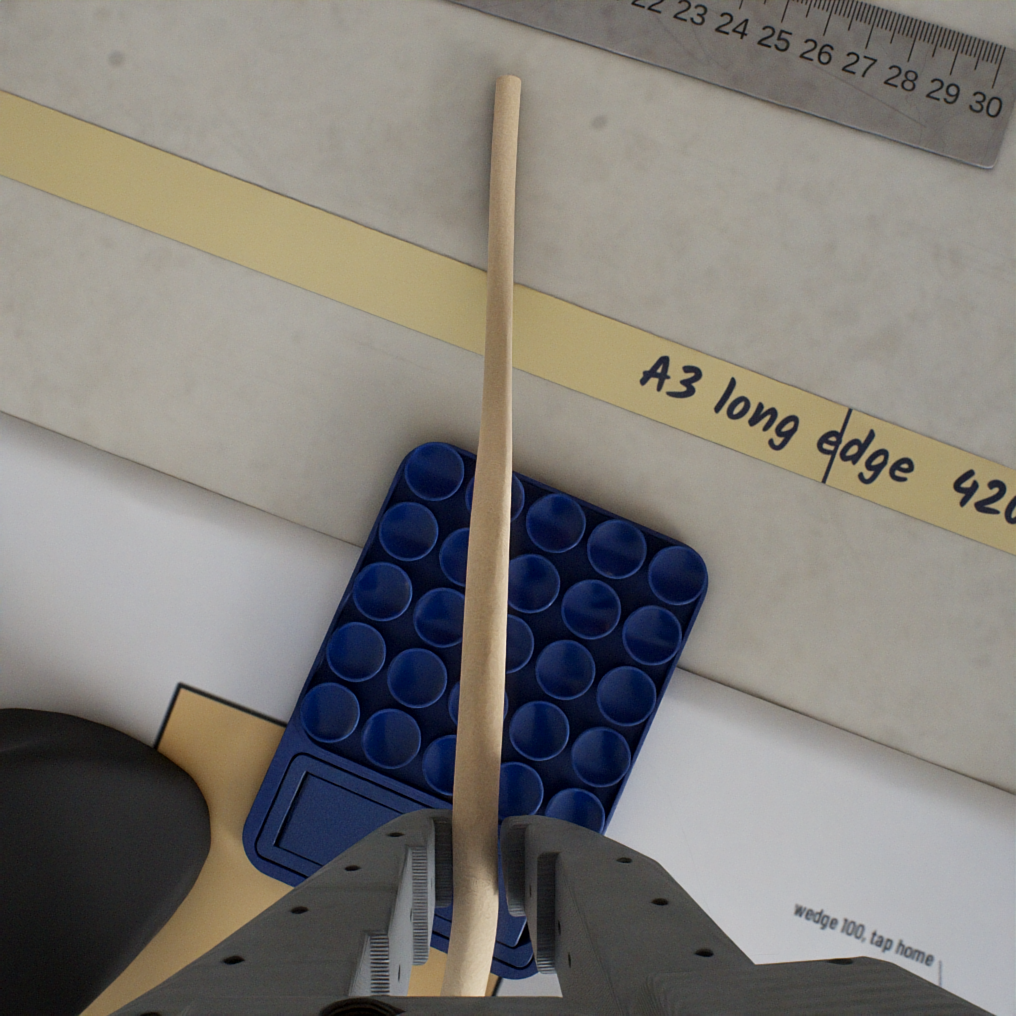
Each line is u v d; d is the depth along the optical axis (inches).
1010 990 8.12
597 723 8.05
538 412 8.28
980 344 8.29
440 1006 2.06
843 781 8.18
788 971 2.31
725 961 3.11
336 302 8.30
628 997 2.90
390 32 8.36
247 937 3.26
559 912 3.95
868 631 8.23
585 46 8.36
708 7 8.33
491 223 8.10
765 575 8.24
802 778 8.17
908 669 8.22
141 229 8.32
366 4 8.37
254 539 8.24
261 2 8.37
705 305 8.30
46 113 8.33
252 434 8.27
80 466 8.25
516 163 8.33
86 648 8.21
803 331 8.29
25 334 8.29
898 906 8.15
